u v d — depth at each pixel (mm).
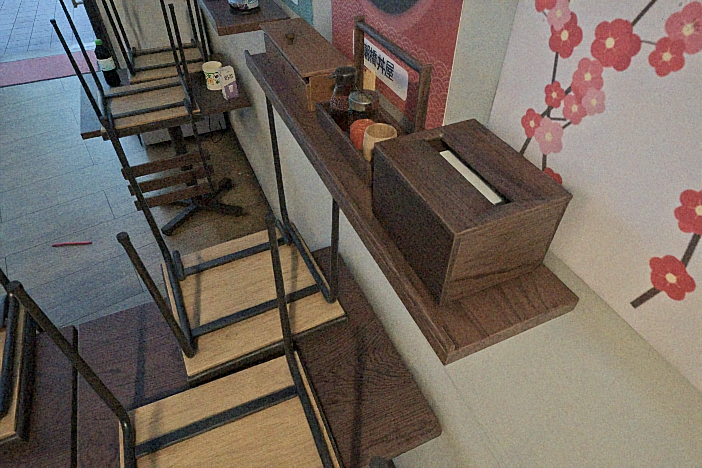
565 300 471
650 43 333
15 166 2901
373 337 1077
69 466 865
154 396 969
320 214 1450
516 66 465
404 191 456
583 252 452
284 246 1241
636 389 442
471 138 497
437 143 522
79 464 868
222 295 1115
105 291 2139
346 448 888
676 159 340
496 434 747
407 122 724
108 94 1892
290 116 735
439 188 431
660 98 338
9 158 2969
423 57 622
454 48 552
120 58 2627
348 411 943
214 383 943
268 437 861
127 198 2657
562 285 486
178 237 2411
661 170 353
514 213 404
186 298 1108
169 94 1917
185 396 922
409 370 1069
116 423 926
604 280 438
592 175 415
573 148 427
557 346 536
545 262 513
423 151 478
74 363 723
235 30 1100
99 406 953
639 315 411
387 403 956
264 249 1221
